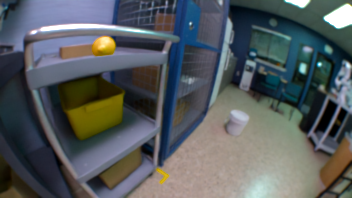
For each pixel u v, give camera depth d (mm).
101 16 669
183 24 478
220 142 1237
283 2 1497
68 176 571
